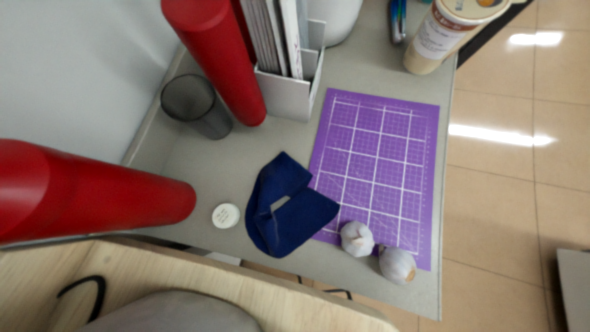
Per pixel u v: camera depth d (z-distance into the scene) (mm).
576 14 1500
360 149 338
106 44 240
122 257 257
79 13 215
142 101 293
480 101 1356
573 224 1153
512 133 1293
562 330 1035
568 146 1264
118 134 271
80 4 215
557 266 1102
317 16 331
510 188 1206
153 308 195
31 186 141
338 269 292
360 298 1068
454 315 1047
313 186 323
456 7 274
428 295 283
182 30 150
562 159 1245
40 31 194
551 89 1363
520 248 1124
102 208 181
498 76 1400
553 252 1118
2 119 185
